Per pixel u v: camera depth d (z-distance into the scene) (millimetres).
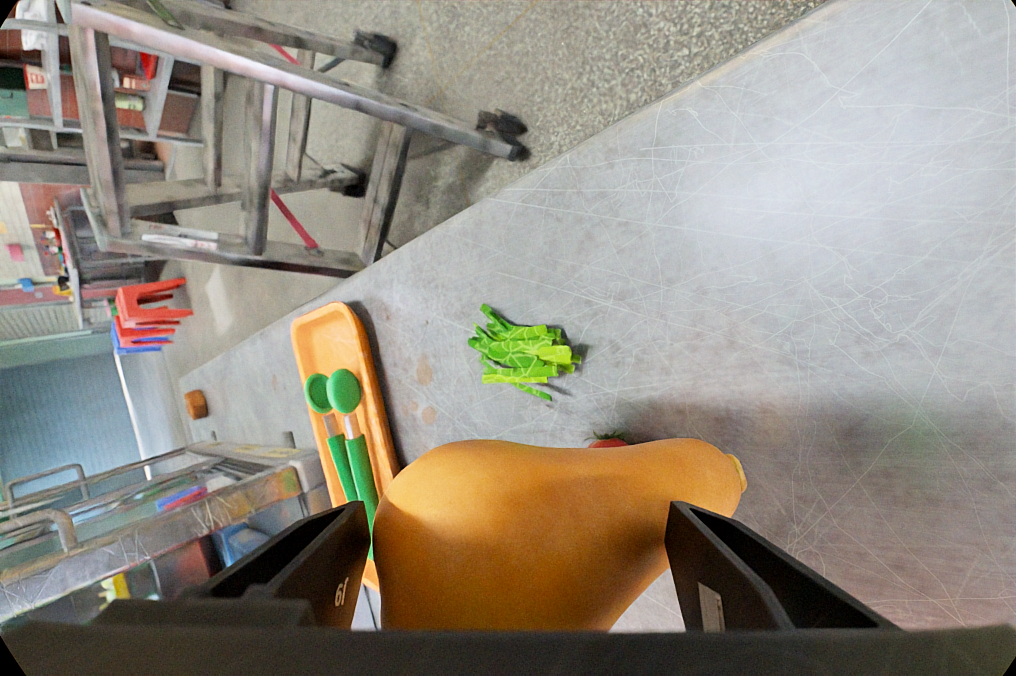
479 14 1047
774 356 148
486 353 219
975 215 110
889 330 126
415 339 294
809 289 137
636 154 167
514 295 225
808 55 126
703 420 169
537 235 208
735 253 150
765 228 142
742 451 161
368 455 359
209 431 869
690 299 164
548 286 209
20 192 3154
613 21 829
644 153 165
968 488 120
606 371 195
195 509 355
